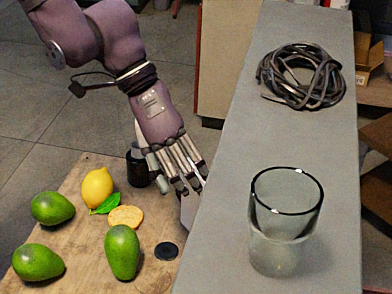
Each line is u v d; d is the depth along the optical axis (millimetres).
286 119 638
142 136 793
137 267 945
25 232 1997
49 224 978
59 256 917
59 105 2692
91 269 937
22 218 2055
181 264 458
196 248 472
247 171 559
